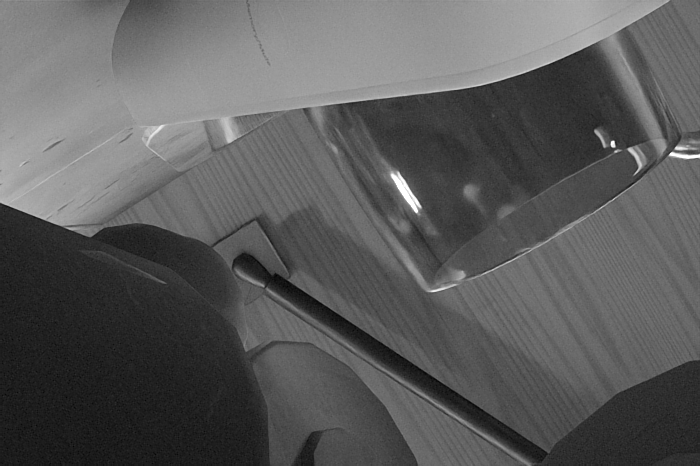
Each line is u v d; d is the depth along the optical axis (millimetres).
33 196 384
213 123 695
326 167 788
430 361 799
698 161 816
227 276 88
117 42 184
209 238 781
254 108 138
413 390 771
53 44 195
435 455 800
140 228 88
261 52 126
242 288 778
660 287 815
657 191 813
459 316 800
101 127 328
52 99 242
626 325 813
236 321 87
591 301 810
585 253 808
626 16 87
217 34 135
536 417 807
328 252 790
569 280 808
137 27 171
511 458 806
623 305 812
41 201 413
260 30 123
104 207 630
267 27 121
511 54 88
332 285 791
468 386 802
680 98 813
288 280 787
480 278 801
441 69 95
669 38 812
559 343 808
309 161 787
